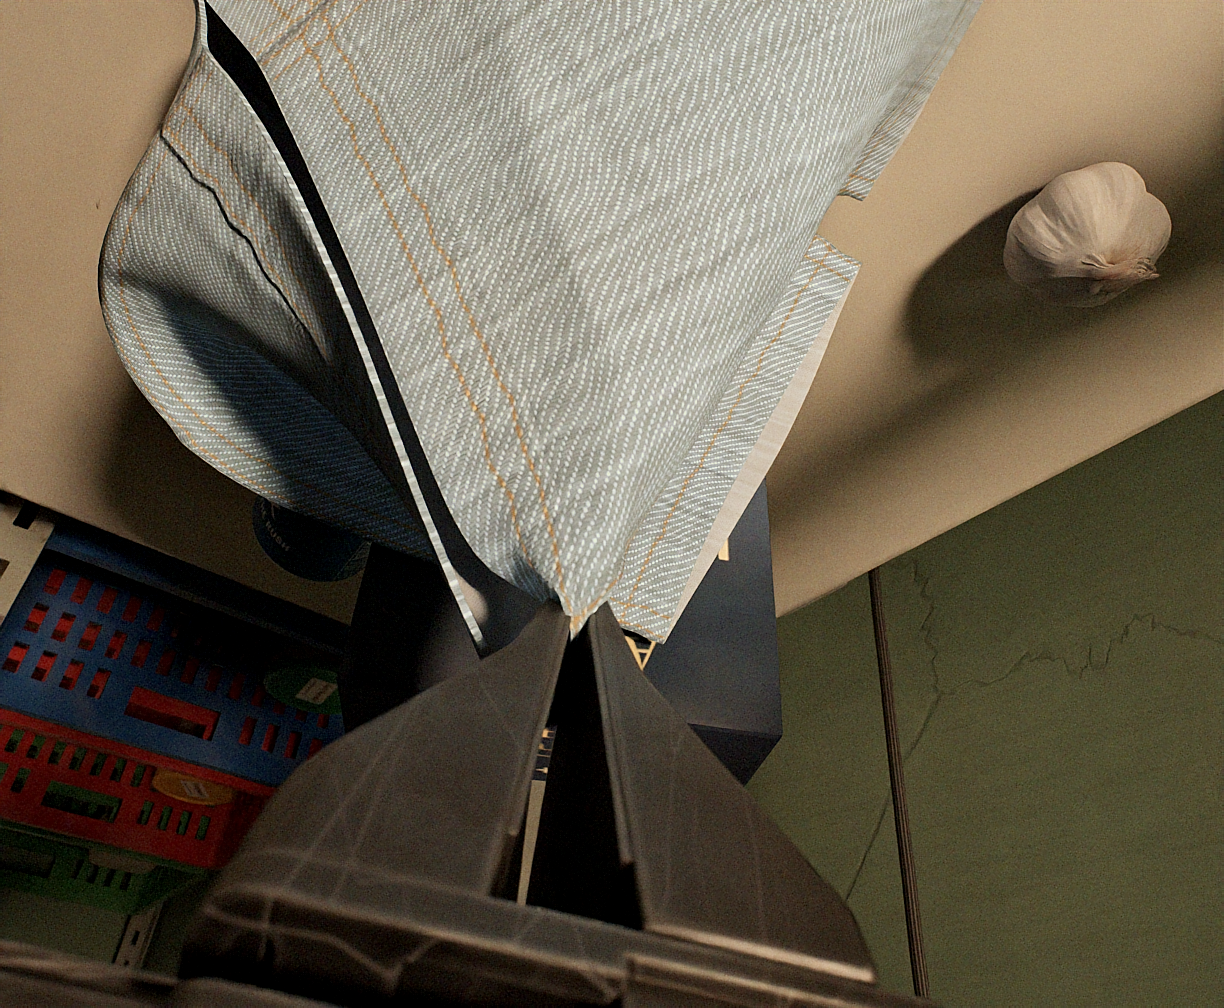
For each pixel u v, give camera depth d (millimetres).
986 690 528
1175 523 481
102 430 471
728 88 169
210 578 773
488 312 161
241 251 176
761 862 87
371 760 86
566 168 166
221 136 176
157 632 1074
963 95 308
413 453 209
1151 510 495
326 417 250
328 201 184
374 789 81
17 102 331
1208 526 467
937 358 398
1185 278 358
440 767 88
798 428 437
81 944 1696
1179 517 481
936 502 474
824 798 587
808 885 85
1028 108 310
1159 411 414
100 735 993
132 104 329
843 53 175
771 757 640
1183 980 391
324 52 197
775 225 166
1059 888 448
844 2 176
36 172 354
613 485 145
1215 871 399
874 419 429
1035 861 463
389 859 73
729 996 71
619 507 145
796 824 596
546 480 146
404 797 82
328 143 189
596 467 145
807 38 173
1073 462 445
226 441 235
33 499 522
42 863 1718
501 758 92
